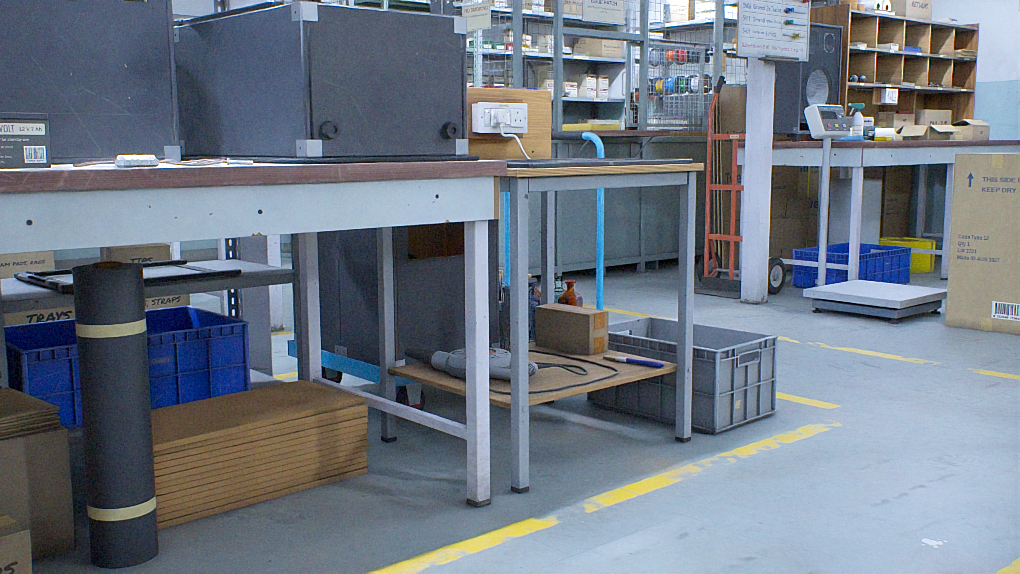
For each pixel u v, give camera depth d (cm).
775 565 202.3
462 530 220.9
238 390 286.7
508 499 239.8
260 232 188.8
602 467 263.0
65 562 205.7
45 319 429.4
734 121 627.6
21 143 172.1
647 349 304.7
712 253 579.9
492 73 881.6
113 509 200.8
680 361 282.0
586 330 297.2
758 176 512.5
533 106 312.3
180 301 464.5
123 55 208.0
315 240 284.3
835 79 575.2
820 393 338.6
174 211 177.5
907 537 216.4
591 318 296.5
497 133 298.0
